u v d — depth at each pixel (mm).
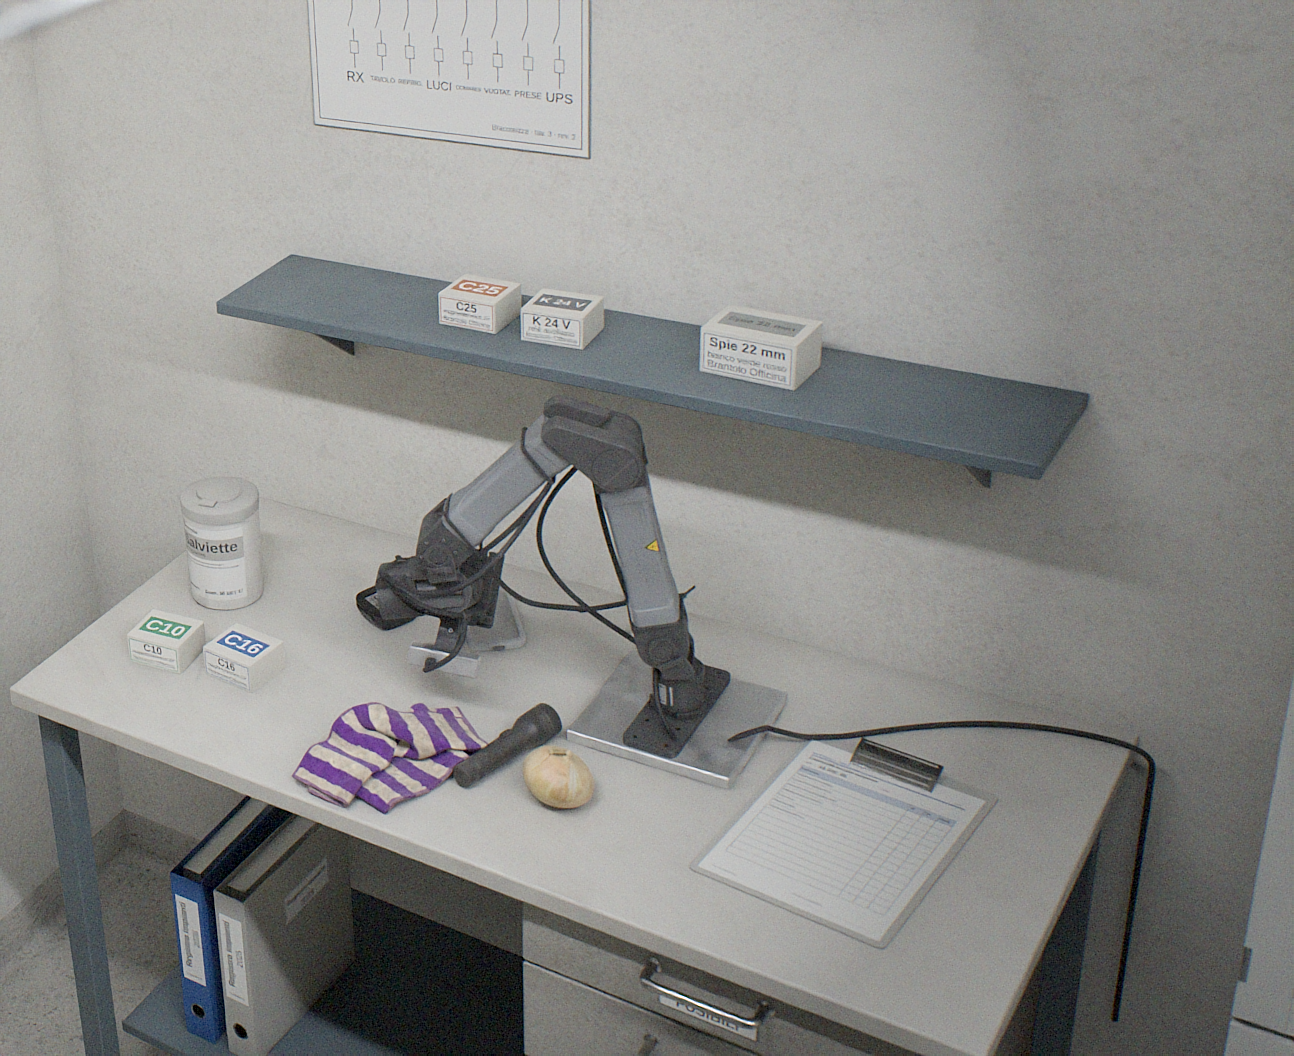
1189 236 2093
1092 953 2503
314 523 3036
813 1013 2062
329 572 2898
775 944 2096
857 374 2332
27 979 3442
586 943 2232
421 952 3136
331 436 2988
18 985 3431
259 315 2720
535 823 2323
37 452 3274
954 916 2103
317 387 2968
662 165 2456
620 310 2577
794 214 2369
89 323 3232
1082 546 2302
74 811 2795
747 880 2186
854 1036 2039
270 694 2629
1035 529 2331
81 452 3370
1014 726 2378
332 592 2846
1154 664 2302
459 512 2395
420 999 3042
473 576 2301
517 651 2654
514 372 2482
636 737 2413
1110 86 2085
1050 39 2105
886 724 2418
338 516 3044
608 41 2437
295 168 2830
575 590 2777
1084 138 2122
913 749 2368
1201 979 2421
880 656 2531
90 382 3286
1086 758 2316
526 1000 2331
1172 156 2073
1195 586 2235
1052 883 2132
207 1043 3009
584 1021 2282
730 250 2442
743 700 2468
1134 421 2207
